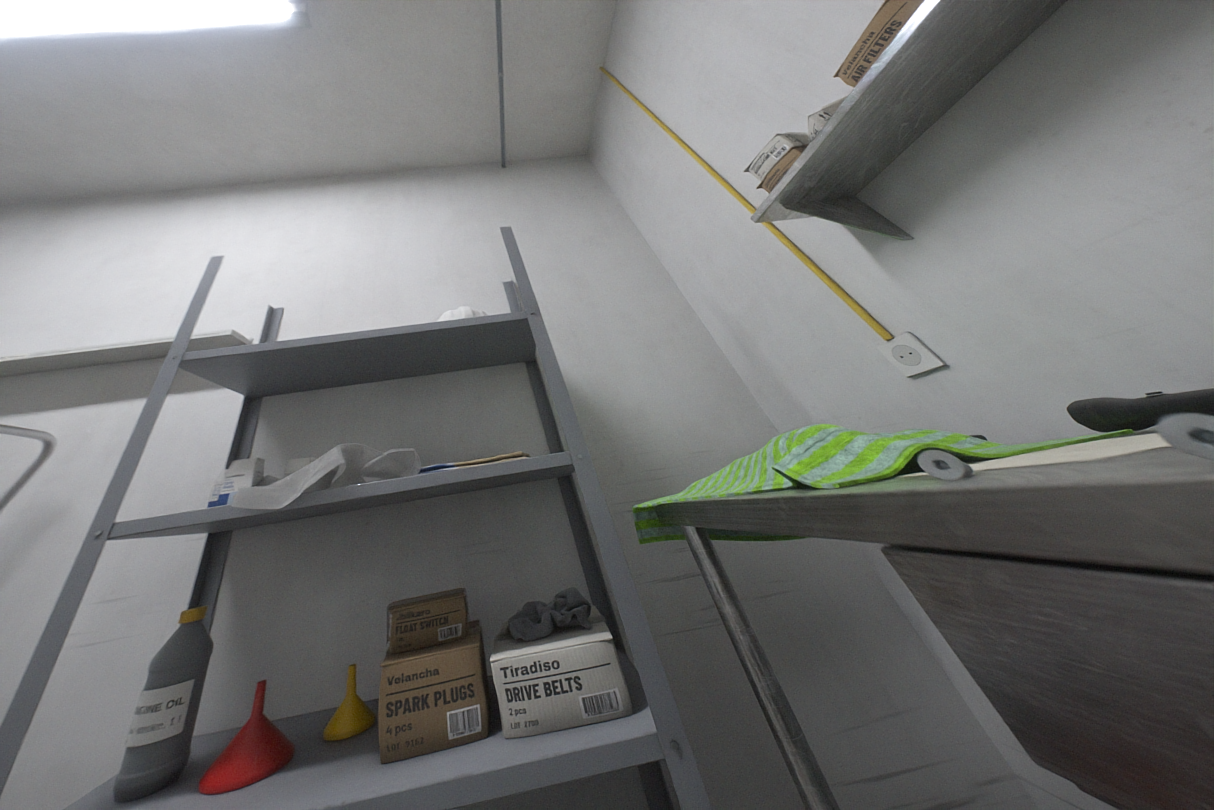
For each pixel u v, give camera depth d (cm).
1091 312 52.1
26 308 150.8
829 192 76.9
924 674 80.6
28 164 181.8
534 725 57.2
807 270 94.3
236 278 160.6
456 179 209.3
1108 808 60.1
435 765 53.6
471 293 153.5
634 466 108.9
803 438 46.0
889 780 71.4
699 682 80.2
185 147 185.9
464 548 96.3
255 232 180.7
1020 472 24.7
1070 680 20.1
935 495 24.2
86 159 183.8
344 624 86.9
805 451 44.0
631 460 110.0
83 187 196.6
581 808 69.6
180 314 147.9
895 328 77.0
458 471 76.0
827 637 84.6
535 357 129.4
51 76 151.9
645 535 71.2
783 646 83.7
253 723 62.6
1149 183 45.8
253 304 150.9
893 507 27.0
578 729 56.4
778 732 51.6
